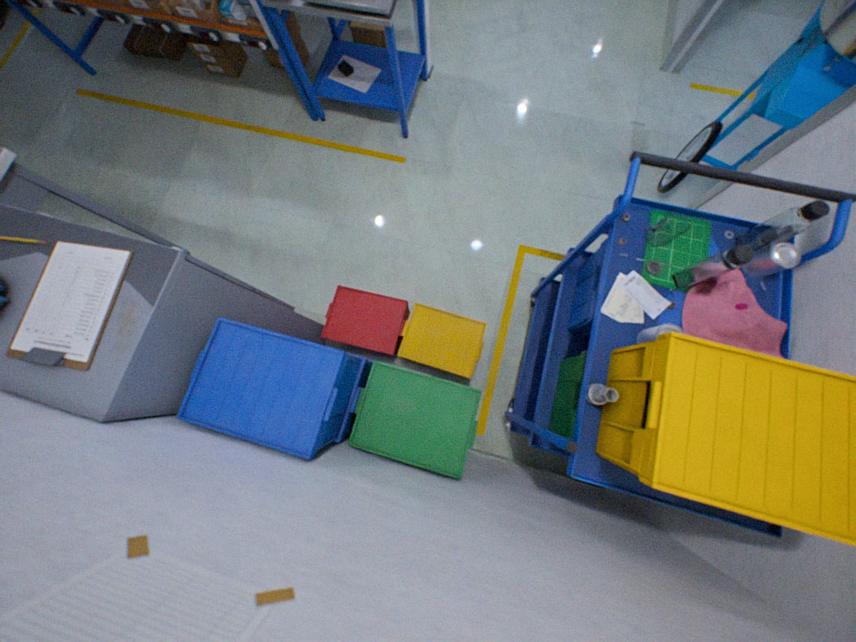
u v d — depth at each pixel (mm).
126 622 288
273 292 1833
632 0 2191
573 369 1013
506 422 1629
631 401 663
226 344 843
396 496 743
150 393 776
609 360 798
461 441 980
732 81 2017
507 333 1728
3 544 333
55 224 789
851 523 508
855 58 1039
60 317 730
